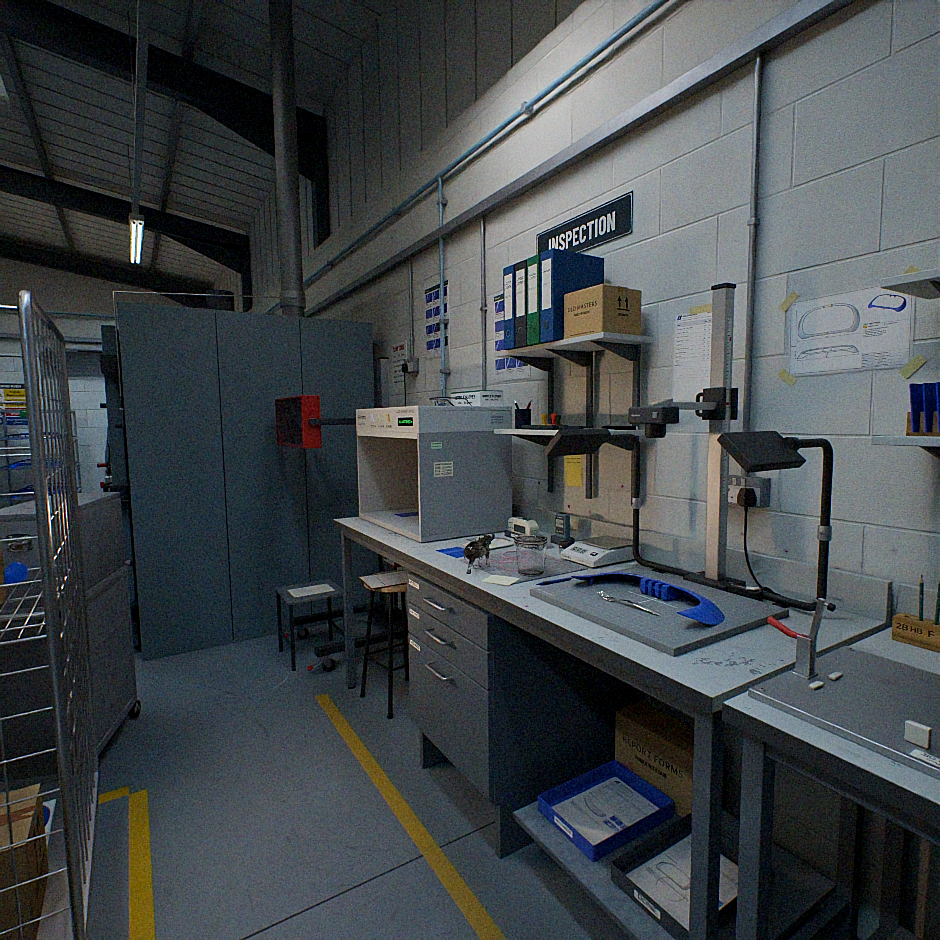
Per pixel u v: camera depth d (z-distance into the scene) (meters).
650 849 1.569
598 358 2.197
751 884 1.000
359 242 4.270
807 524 1.553
